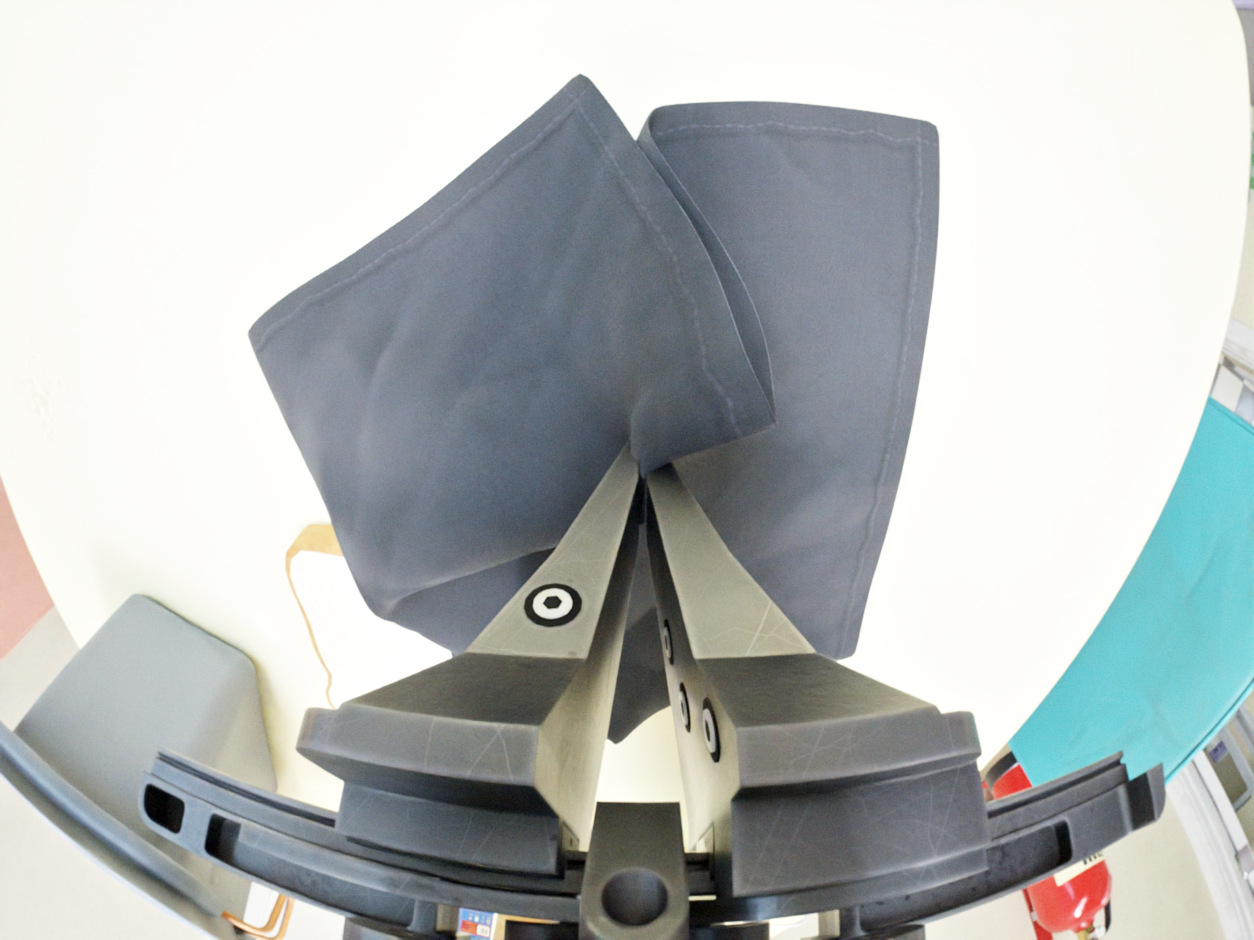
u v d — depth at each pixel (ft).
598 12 0.340
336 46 0.338
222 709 0.584
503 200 0.407
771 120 0.379
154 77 0.313
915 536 0.580
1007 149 0.372
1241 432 0.731
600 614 0.250
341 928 1.211
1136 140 0.332
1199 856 1.383
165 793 0.194
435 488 0.414
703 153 0.395
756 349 0.355
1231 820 1.371
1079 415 0.502
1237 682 0.614
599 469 0.398
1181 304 0.418
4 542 0.897
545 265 0.405
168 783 0.188
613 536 0.292
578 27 0.347
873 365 0.476
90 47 0.261
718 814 0.176
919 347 0.467
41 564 0.665
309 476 0.547
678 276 0.338
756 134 0.385
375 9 0.324
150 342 0.464
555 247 0.397
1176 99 0.285
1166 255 0.392
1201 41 0.217
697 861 0.189
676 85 0.372
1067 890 1.388
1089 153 0.356
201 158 0.373
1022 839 0.173
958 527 0.575
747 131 0.384
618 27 0.347
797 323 0.453
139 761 0.423
